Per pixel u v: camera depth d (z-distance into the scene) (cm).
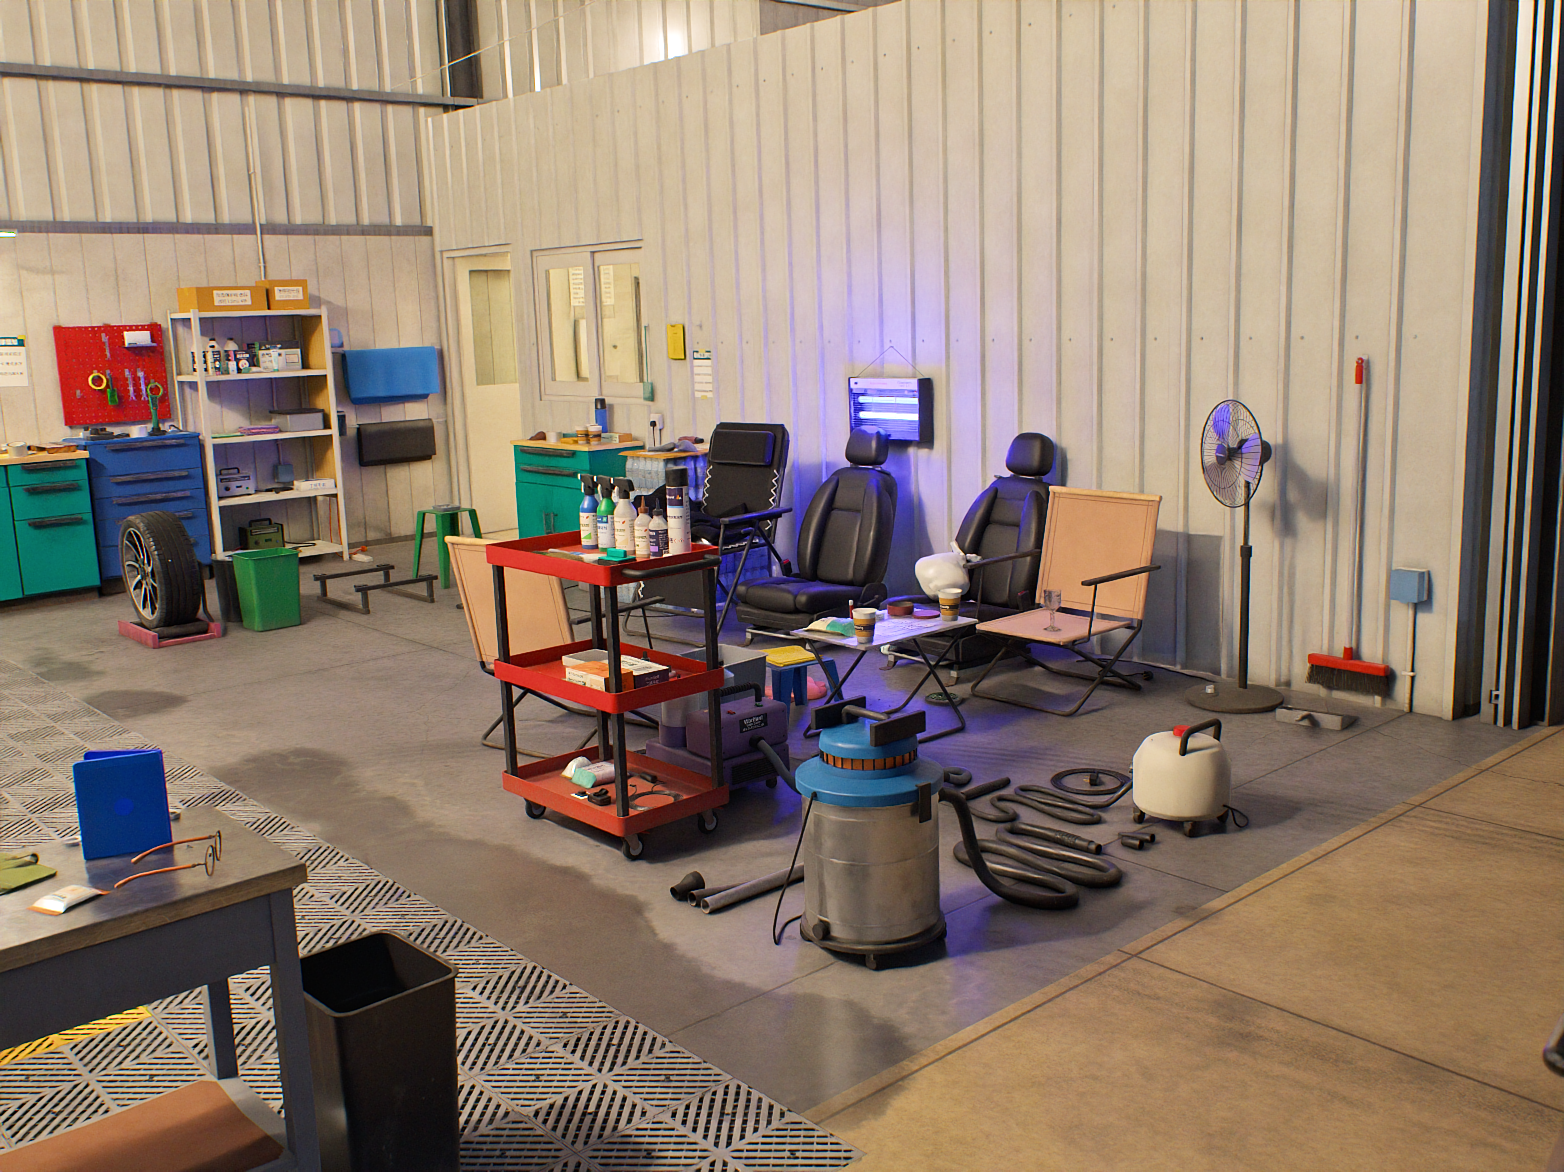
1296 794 470.9
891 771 353.6
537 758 536.6
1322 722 541.6
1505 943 359.3
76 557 871.2
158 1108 265.7
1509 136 515.8
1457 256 521.0
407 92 1047.8
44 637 779.9
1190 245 599.8
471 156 1009.5
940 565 644.5
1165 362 617.7
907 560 749.6
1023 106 653.5
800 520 807.2
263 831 468.9
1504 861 410.4
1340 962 352.1
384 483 1061.8
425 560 989.2
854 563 706.3
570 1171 276.8
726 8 1227.2
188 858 245.5
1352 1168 269.4
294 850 451.5
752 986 349.9
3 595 847.1
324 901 410.9
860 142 731.5
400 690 642.4
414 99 1043.9
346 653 718.0
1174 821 450.4
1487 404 528.8
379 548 1048.6
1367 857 416.7
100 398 921.7
